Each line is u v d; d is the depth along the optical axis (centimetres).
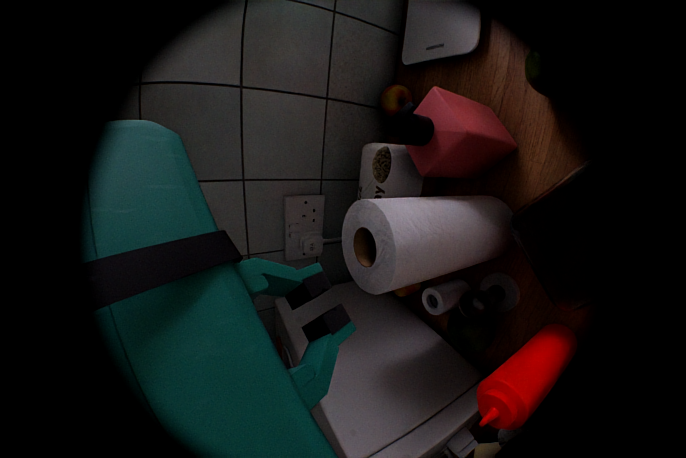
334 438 26.7
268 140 40.4
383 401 30.6
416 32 37.9
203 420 5.0
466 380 34.3
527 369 19.7
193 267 6.6
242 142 38.7
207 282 7.0
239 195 41.8
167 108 31.1
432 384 33.5
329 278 60.6
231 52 32.1
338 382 32.8
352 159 50.0
